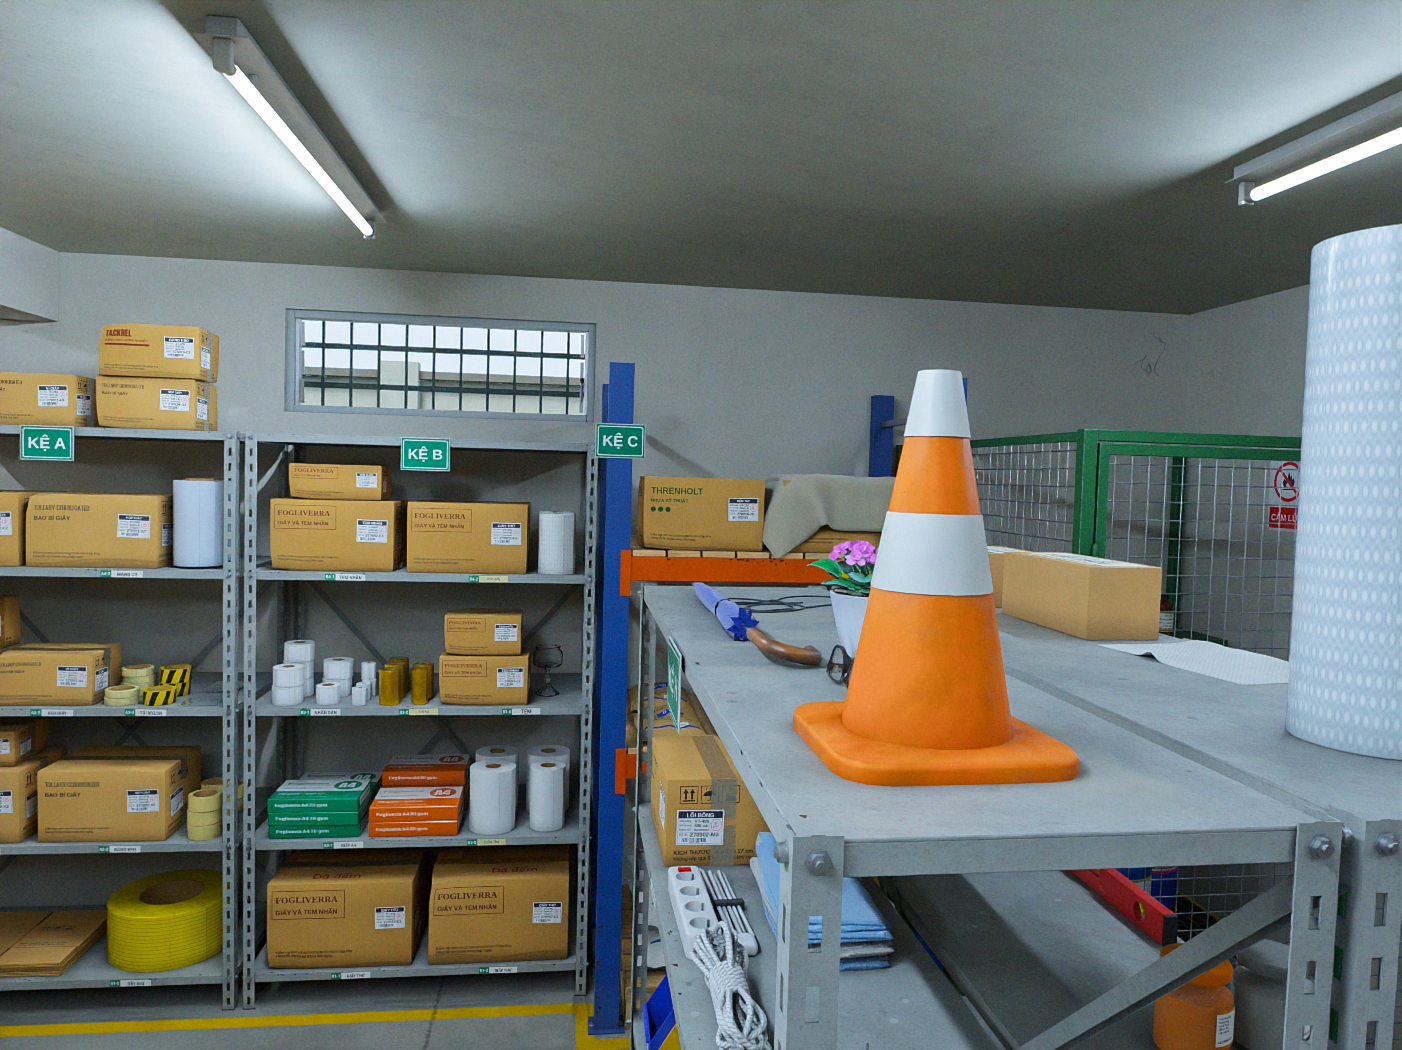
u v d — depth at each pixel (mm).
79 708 3076
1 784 3077
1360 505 898
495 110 2044
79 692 3099
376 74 1871
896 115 2008
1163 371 4177
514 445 3225
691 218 2862
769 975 1411
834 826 679
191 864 3721
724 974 1289
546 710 3282
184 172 2536
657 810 1942
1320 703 929
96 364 3587
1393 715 884
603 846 3105
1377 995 715
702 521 3125
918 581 836
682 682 3952
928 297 3974
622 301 3844
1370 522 892
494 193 2659
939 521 838
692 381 3898
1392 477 880
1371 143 1881
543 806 3341
